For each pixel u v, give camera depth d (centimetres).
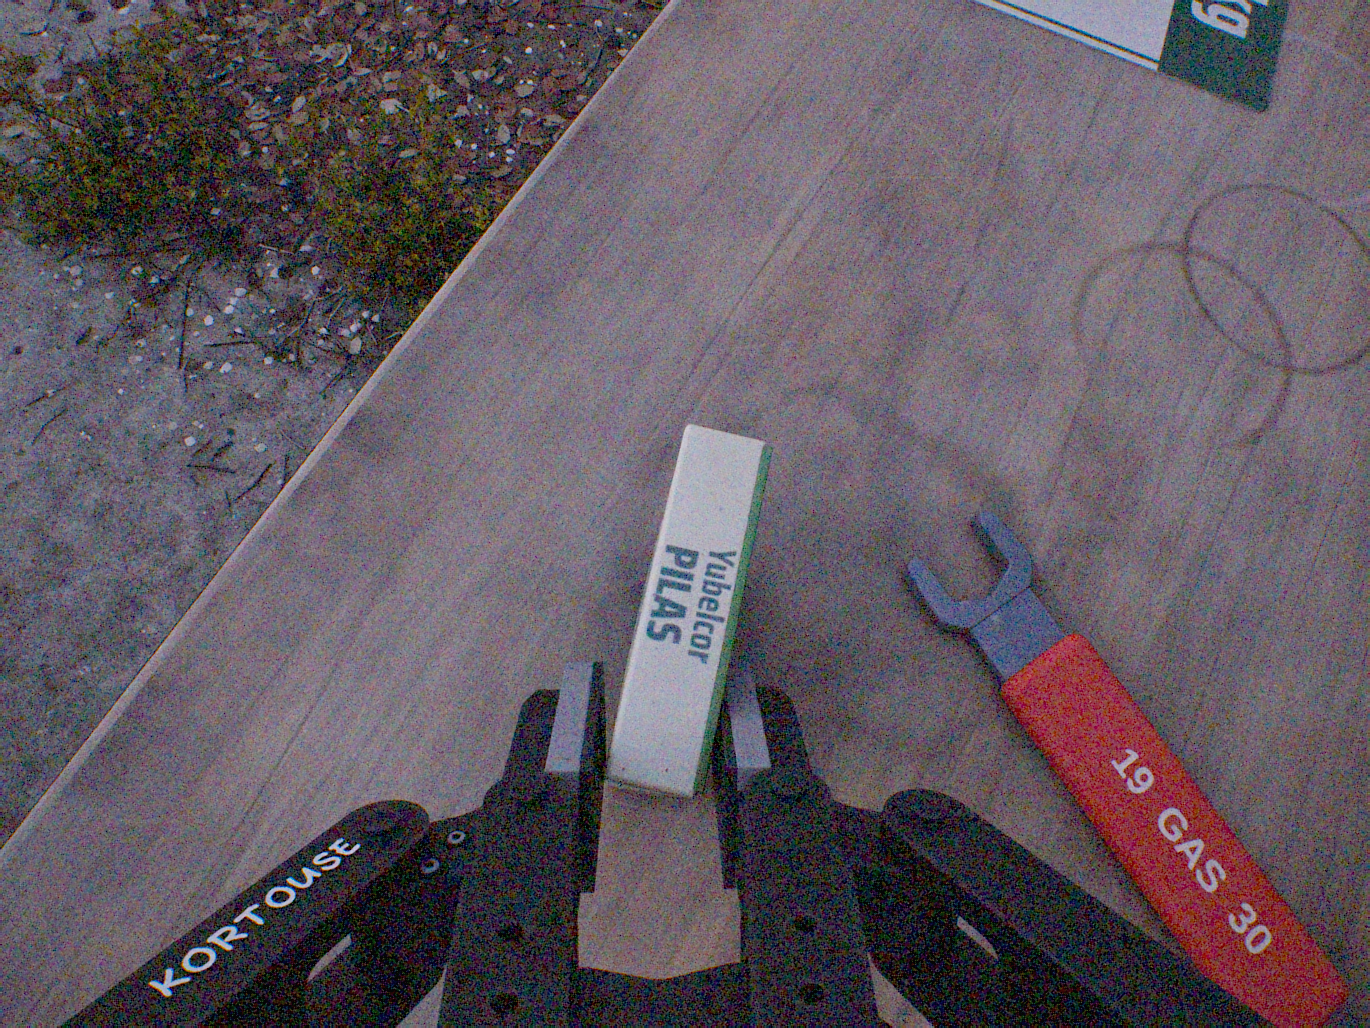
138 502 93.9
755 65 29.1
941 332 26.8
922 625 24.0
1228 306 28.3
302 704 21.8
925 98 29.5
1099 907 10.4
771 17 29.8
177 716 21.4
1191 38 31.5
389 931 11.4
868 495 25.0
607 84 28.3
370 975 11.6
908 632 23.9
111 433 95.8
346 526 23.2
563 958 8.9
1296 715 24.4
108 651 89.1
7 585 89.9
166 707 21.4
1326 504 26.5
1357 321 28.6
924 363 26.4
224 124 108.4
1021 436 26.1
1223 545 25.7
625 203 27.0
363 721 21.8
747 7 29.8
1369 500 26.7
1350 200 30.1
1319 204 29.9
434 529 23.4
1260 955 21.3
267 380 99.4
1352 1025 21.5
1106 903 22.3
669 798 22.0
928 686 23.5
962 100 29.6
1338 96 31.5
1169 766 22.5
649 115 28.1
